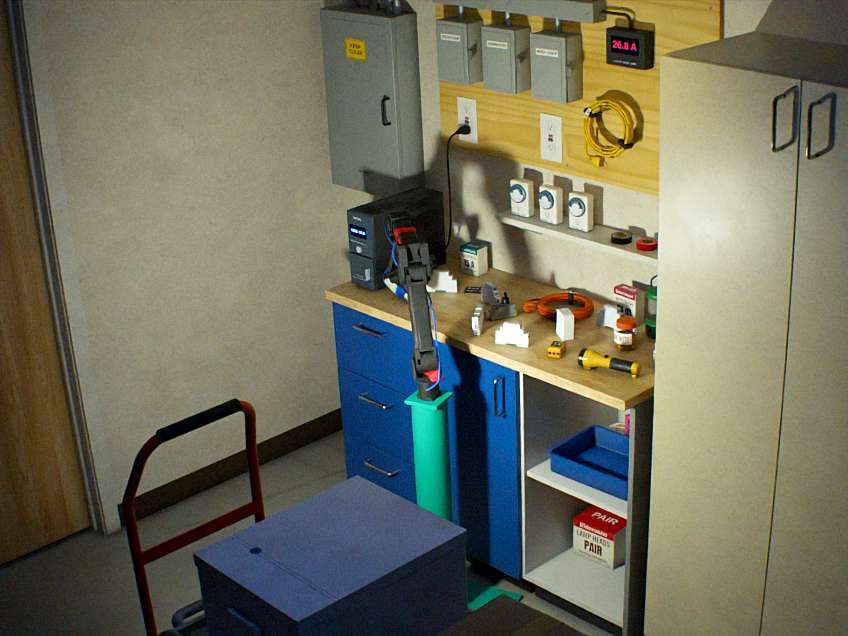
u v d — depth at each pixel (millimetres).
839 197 2900
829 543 3223
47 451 4469
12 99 4028
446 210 4542
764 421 3264
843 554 3199
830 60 3049
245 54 4508
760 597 3453
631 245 3865
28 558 4499
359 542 2581
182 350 4666
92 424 4464
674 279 3341
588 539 4143
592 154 3950
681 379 3429
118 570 4418
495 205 4356
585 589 4022
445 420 3804
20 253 4198
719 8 3444
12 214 4140
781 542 3341
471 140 4308
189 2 4292
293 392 5089
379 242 4252
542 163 4114
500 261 4424
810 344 3087
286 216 4832
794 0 3284
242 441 4975
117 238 4353
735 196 3117
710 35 3495
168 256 4517
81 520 4644
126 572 4405
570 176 4069
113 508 4619
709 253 3230
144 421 4631
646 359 3731
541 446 3988
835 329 3020
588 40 3816
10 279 4197
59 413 4465
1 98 4001
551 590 4044
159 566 4435
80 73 4086
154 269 4491
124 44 4167
